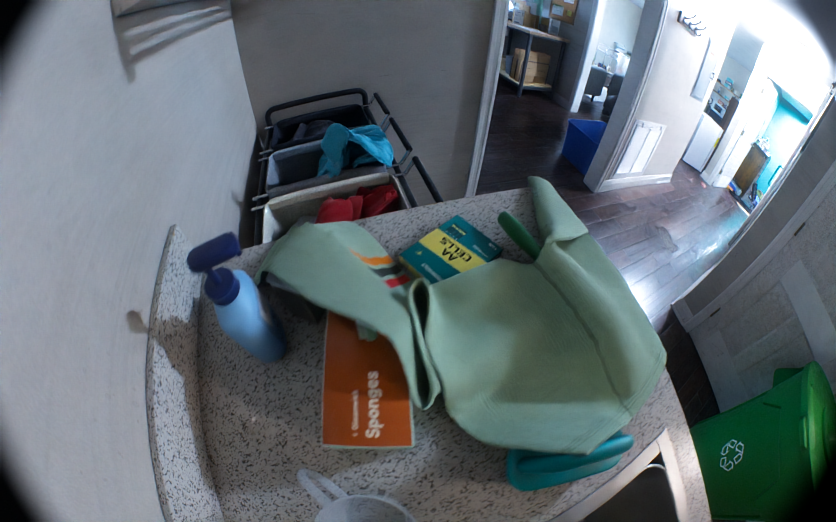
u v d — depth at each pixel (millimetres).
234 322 222
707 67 1003
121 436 113
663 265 1541
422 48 862
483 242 390
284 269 272
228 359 294
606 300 293
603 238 1657
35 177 61
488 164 2040
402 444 186
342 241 316
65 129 87
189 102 363
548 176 2005
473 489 224
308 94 881
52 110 63
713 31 705
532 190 477
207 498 170
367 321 218
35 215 65
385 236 413
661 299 1378
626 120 1392
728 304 886
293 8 599
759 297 655
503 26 822
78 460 53
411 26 778
